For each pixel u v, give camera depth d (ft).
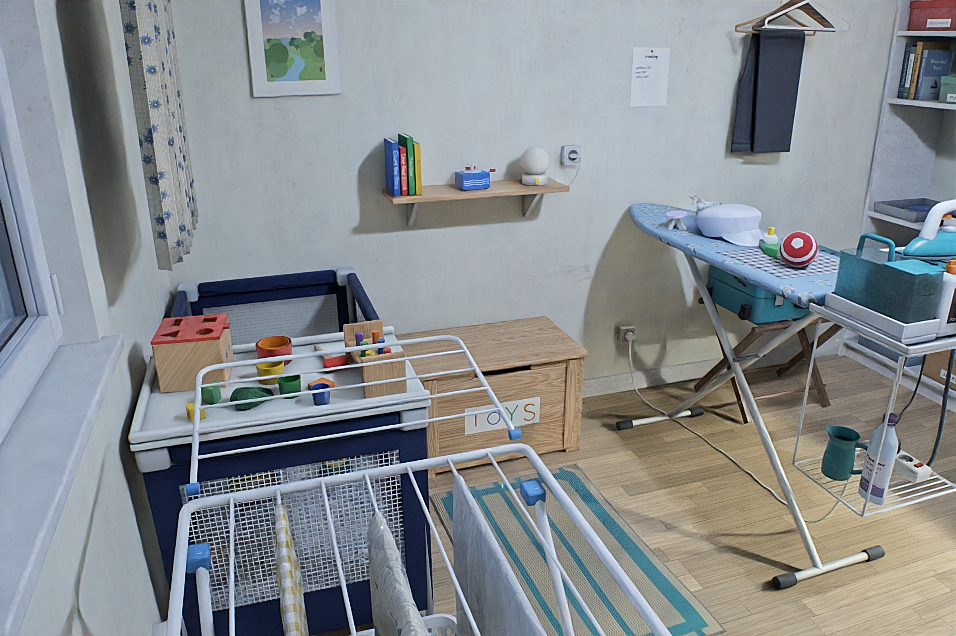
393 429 5.246
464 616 3.562
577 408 8.972
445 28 8.190
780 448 9.175
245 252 8.364
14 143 3.799
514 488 8.406
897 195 11.087
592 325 10.245
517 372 8.519
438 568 7.126
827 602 6.559
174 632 2.519
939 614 6.347
